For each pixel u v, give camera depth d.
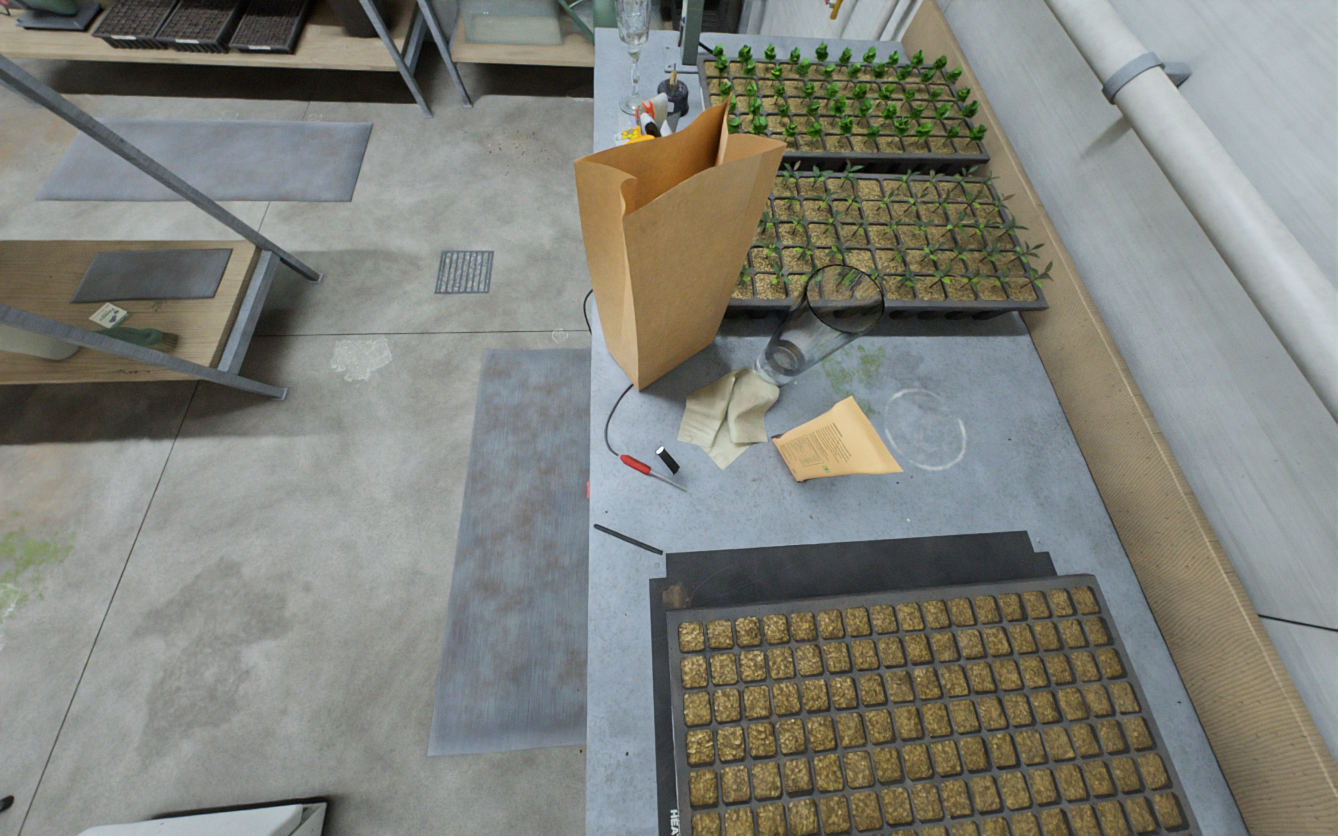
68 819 0.849
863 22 0.861
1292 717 0.306
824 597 0.330
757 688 0.301
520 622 1.031
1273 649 0.320
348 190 1.504
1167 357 0.386
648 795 0.315
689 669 0.303
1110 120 0.425
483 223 1.496
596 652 0.347
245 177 1.494
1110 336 0.422
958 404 0.459
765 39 0.693
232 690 0.946
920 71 0.589
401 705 0.957
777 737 0.290
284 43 1.446
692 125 0.212
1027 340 0.498
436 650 1.001
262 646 0.980
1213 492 0.358
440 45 1.485
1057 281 0.465
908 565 0.387
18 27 1.428
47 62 1.647
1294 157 0.308
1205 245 0.358
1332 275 0.293
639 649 0.350
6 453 1.100
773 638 0.315
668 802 0.311
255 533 1.069
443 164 1.589
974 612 0.330
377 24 1.352
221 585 1.021
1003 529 0.410
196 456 1.130
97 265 1.104
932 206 0.492
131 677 0.942
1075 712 0.308
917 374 0.470
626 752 0.323
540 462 1.183
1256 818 0.326
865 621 0.323
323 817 0.851
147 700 0.929
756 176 0.220
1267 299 0.290
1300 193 0.306
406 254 1.423
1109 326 0.433
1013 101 0.532
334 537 1.078
